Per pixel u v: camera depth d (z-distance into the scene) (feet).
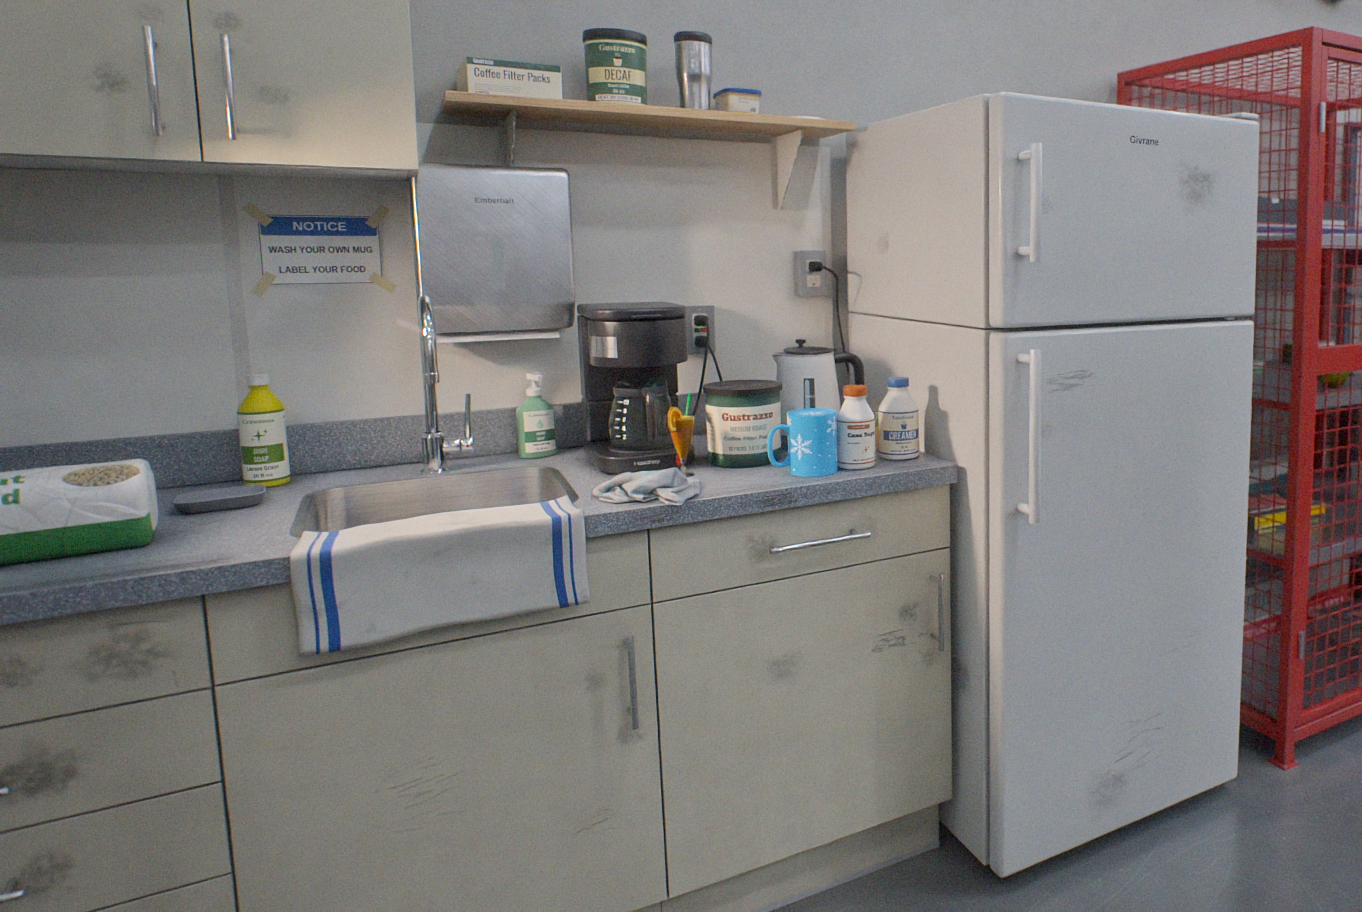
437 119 6.285
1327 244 7.866
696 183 7.262
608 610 5.287
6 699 3.944
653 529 5.382
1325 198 11.081
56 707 4.034
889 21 8.020
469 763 4.963
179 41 4.830
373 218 6.126
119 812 4.185
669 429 5.865
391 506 5.819
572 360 6.896
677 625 5.512
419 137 6.229
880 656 6.286
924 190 6.644
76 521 4.306
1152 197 6.502
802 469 6.000
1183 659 7.130
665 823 5.586
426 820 4.875
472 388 6.552
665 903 5.850
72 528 4.301
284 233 5.875
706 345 6.864
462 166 6.036
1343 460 11.162
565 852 5.280
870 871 6.650
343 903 4.702
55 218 5.297
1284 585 7.912
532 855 5.184
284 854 4.544
